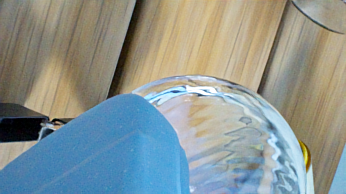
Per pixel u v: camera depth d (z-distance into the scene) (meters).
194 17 0.323
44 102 0.286
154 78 0.318
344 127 0.421
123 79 0.309
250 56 0.353
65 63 0.287
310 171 0.358
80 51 0.290
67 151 0.109
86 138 0.109
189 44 0.326
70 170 0.100
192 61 0.330
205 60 0.335
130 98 0.110
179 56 0.324
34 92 0.282
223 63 0.343
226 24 0.337
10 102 0.276
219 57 0.340
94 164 0.096
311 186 0.365
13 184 0.113
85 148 0.106
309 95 0.391
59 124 0.269
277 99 0.375
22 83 0.277
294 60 0.375
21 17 0.269
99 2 0.289
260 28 0.352
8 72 0.272
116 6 0.294
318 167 0.416
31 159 0.116
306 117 0.395
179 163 0.102
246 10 0.342
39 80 0.281
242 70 0.352
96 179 0.091
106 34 0.295
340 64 0.401
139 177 0.087
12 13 0.266
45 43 0.278
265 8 0.350
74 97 0.294
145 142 0.095
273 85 0.370
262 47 0.357
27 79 0.278
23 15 0.269
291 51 0.372
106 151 0.097
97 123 0.110
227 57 0.343
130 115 0.105
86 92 0.297
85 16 0.286
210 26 0.331
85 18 0.287
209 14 0.328
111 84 0.313
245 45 0.349
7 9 0.264
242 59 0.350
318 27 0.380
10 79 0.273
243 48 0.349
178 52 0.323
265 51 0.359
